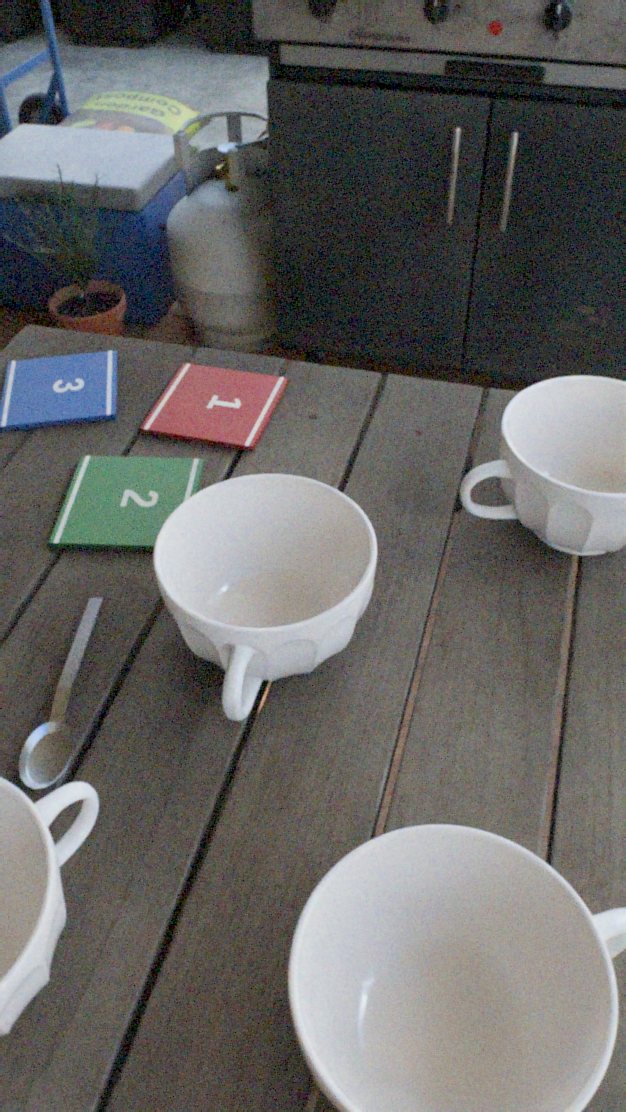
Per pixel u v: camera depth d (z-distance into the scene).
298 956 0.331
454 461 0.645
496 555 0.577
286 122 1.566
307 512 0.529
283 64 1.529
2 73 3.586
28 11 3.864
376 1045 0.365
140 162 2.017
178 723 0.493
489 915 0.384
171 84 3.426
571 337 1.705
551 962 0.362
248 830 0.447
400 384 0.713
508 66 1.396
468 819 0.448
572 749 0.475
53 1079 0.369
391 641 0.530
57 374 0.724
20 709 0.501
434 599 1.536
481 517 0.603
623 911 0.353
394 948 0.389
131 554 0.586
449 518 0.604
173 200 2.110
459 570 0.569
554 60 1.490
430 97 1.471
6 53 3.778
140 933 0.412
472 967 0.385
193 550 0.521
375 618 0.543
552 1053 0.347
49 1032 0.382
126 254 2.041
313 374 0.726
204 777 0.469
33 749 0.479
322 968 0.361
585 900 0.418
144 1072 0.370
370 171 1.587
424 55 1.432
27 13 3.860
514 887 0.368
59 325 1.950
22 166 2.021
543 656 0.519
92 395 0.702
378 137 1.541
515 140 1.441
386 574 0.568
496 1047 0.363
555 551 0.579
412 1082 0.355
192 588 0.522
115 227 1.997
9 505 0.622
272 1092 0.364
